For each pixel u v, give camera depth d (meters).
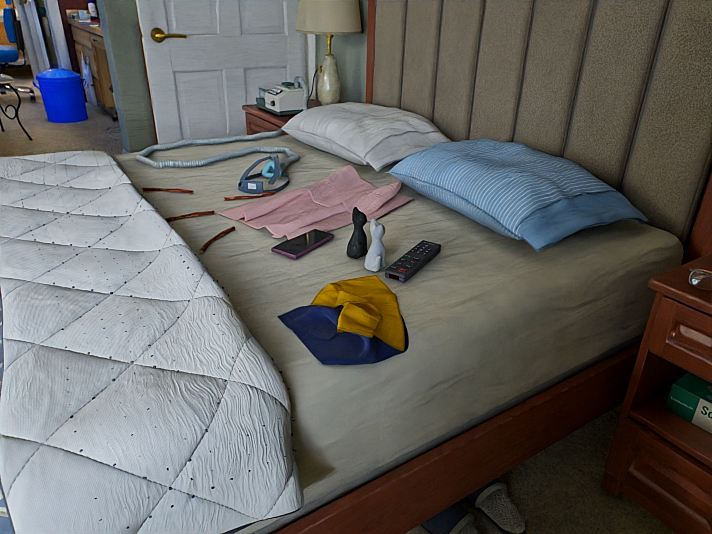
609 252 1.321
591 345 1.336
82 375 0.822
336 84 2.589
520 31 1.735
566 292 1.197
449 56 2.013
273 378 0.834
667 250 1.394
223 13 2.738
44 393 0.784
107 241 1.248
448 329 1.032
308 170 1.862
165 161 1.831
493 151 1.613
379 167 1.795
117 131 4.866
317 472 0.944
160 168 1.836
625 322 1.391
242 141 2.185
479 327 1.065
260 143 2.165
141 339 0.908
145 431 0.734
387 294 1.094
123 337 0.911
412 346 0.986
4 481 0.656
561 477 1.525
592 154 1.625
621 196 1.428
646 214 1.532
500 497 1.433
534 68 1.723
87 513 0.685
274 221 1.441
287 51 2.994
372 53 2.424
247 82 2.946
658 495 1.330
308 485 0.945
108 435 0.720
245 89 2.947
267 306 1.065
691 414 1.320
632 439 1.351
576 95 1.639
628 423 1.349
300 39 3.008
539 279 1.192
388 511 1.059
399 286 1.149
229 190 1.662
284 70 3.035
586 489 1.492
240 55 2.862
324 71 2.570
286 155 2.012
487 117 1.932
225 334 0.890
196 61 2.754
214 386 0.808
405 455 1.093
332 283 1.125
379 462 1.033
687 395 1.314
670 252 1.398
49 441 0.703
